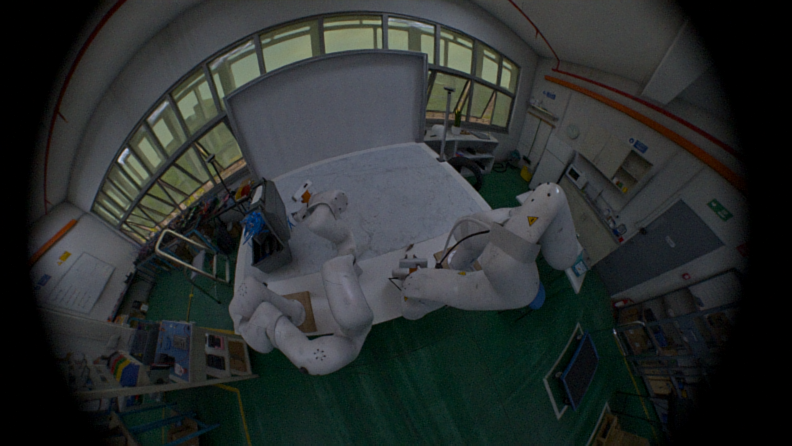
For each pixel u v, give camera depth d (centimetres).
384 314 54.9
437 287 30.0
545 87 118.1
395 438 37.1
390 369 93.8
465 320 120.0
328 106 95.0
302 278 63.3
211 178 119.8
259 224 52.4
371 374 89.9
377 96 101.5
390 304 57.6
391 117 120.5
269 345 21.5
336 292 29.9
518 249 14.7
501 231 18.1
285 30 56.0
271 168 111.3
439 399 66.3
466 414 47.4
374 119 117.5
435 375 86.0
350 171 113.2
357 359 100.0
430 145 230.3
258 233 53.3
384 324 124.1
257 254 60.3
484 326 111.9
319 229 41.0
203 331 35.9
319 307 55.4
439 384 78.4
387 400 69.9
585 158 105.3
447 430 38.1
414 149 134.5
